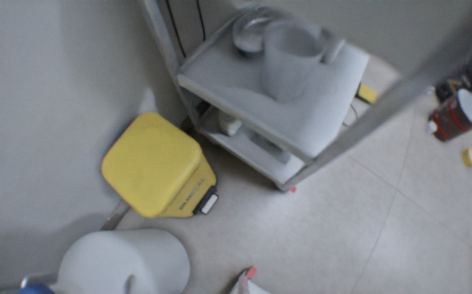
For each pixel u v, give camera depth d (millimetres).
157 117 490
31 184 314
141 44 416
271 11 540
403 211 754
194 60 493
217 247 719
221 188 802
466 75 915
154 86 544
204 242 725
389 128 907
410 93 144
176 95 666
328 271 679
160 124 482
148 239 511
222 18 619
